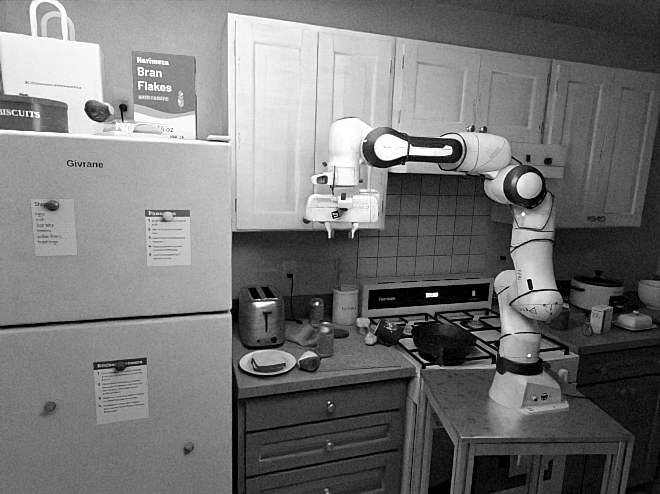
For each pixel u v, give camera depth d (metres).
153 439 1.228
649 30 2.310
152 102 1.399
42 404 1.120
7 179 1.010
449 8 2.048
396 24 1.982
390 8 1.960
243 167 1.570
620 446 1.159
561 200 2.056
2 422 1.099
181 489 1.281
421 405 1.483
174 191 1.127
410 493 1.585
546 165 1.830
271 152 1.593
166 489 1.266
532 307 1.158
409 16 1.994
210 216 1.167
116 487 1.219
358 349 1.700
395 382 1.607
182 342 1.204
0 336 1.063
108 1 1.623
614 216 2.178
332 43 1.590
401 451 1.697
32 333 1.084
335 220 1.174
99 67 1.377
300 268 2.048
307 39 1.560
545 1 1.971
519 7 2.051
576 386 1.927
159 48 1.702
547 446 1.145
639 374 2.026
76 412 1.150
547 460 1.734
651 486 2.242
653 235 2.744
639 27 2.269
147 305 1.157
